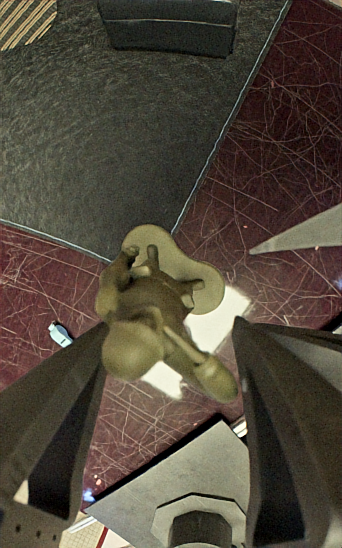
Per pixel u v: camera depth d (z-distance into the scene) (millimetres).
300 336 75
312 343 69
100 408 482
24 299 413
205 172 216
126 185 260
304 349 72
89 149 244
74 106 210
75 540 803
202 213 251
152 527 562
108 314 83
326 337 73
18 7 116
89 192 281
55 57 166
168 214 265
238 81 127
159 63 143
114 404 466
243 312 300
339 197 160
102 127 220
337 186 153
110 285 82
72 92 197
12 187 304
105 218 296
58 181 283
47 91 202
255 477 67
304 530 59
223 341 334
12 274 393
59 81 189
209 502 462
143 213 275
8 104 224
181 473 461
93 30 130
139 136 215
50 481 91
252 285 276
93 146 240
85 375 84
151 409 443
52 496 93
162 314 81
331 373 66
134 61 150
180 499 487
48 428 68
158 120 194
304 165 160
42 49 160
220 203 235
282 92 116
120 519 600
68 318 406
